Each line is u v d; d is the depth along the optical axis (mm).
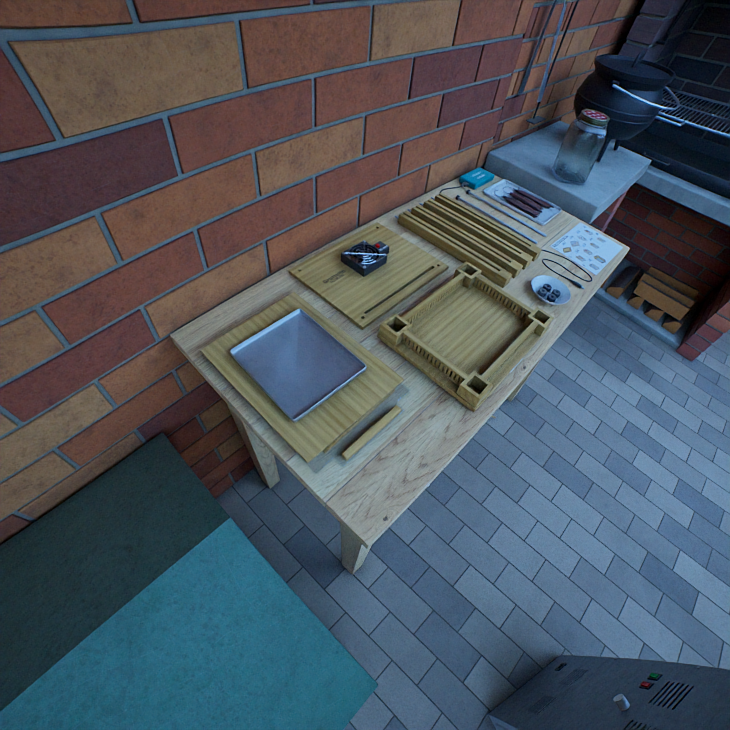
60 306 609
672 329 2128
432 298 868
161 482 792
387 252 1011
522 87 1253
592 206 1215
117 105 502
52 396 692
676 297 2124
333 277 947
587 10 1263
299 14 603
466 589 1332
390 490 665
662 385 1952
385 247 999
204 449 1197
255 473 1527
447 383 774
